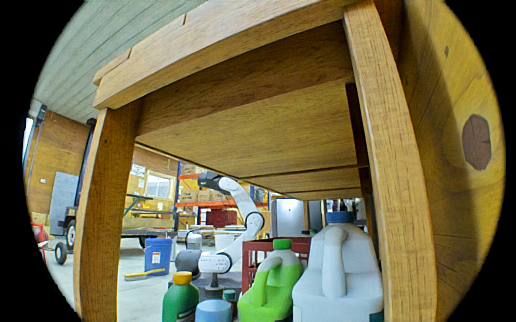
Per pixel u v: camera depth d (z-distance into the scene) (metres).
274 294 0.416
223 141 0.570
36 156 4.526
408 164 0.169
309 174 0.958
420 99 0.255
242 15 0.287
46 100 4.461
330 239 0.353
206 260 1.335
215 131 0.508
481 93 0.116
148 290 1.532
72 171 5.431
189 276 0.456
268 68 0.375
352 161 0.761
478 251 0.136
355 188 1.303
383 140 0.183
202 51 0.312
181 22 0.364
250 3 0.288
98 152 0.422
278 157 0.710
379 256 1.695
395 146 0.177
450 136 0.183
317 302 0.314
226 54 0.320
